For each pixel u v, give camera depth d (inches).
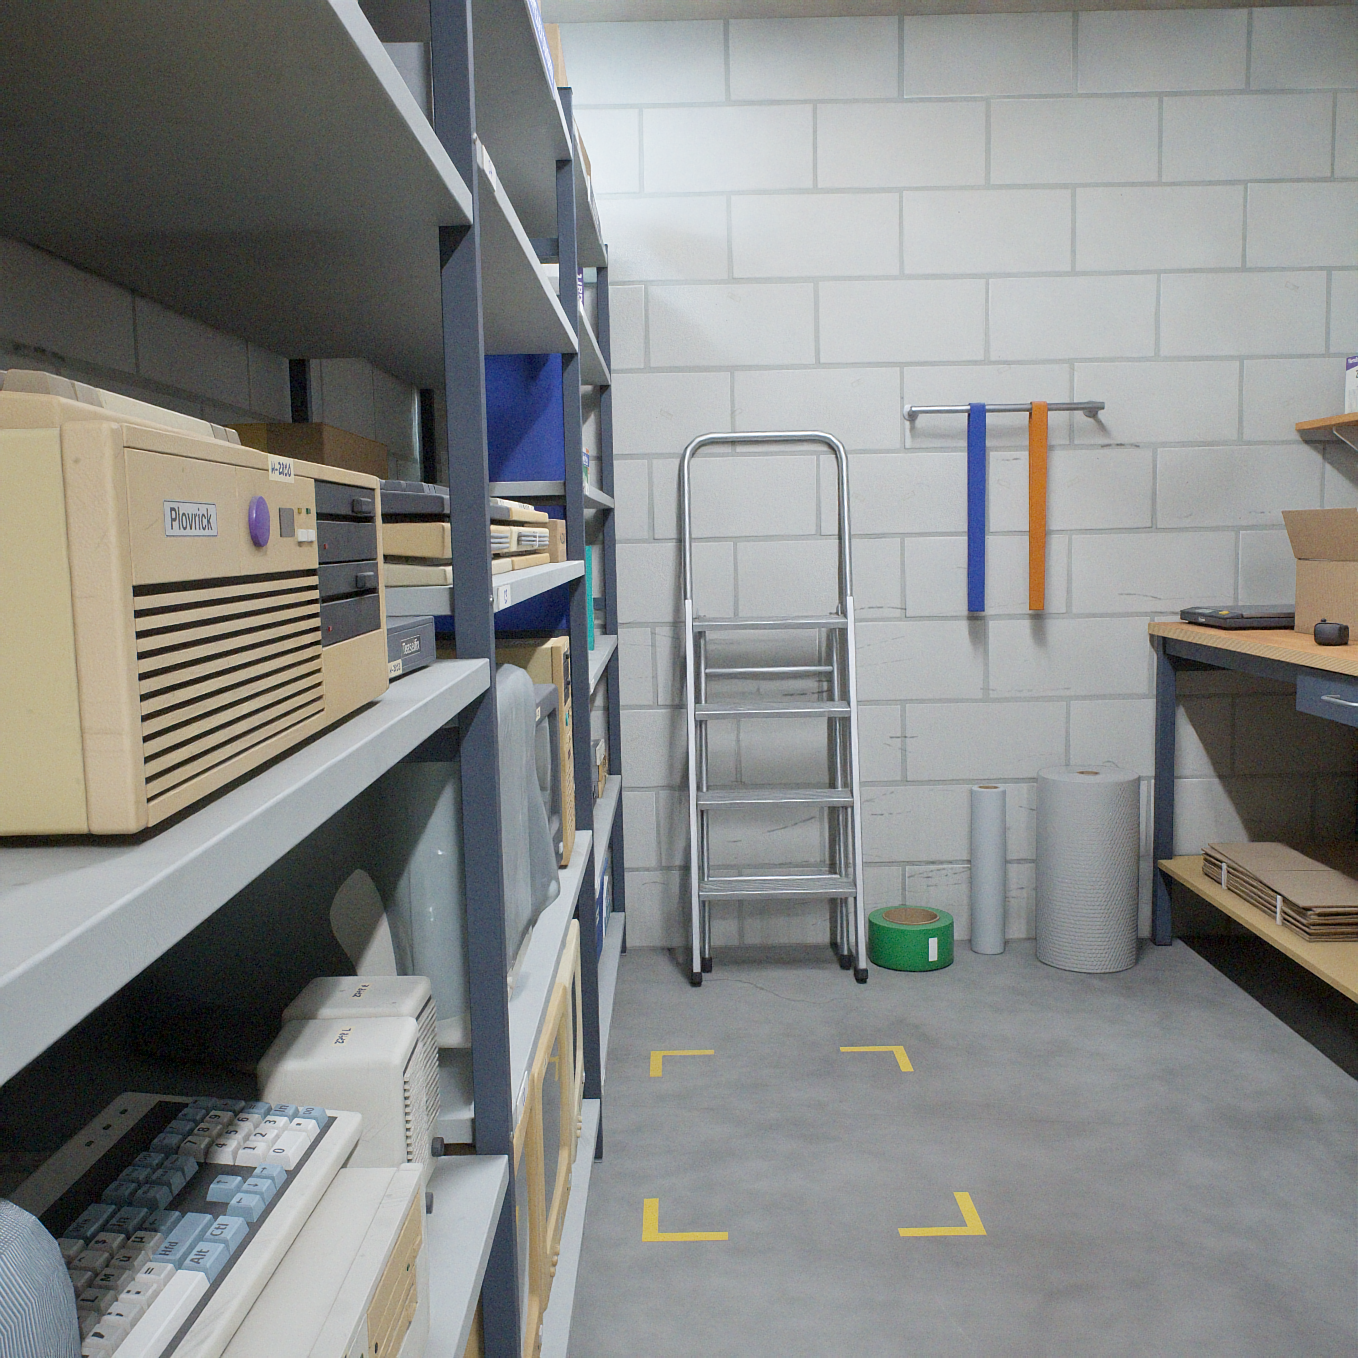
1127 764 142.45
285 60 27.64
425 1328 34.68
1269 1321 74.65
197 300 67.20
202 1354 25.89
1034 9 133.38
